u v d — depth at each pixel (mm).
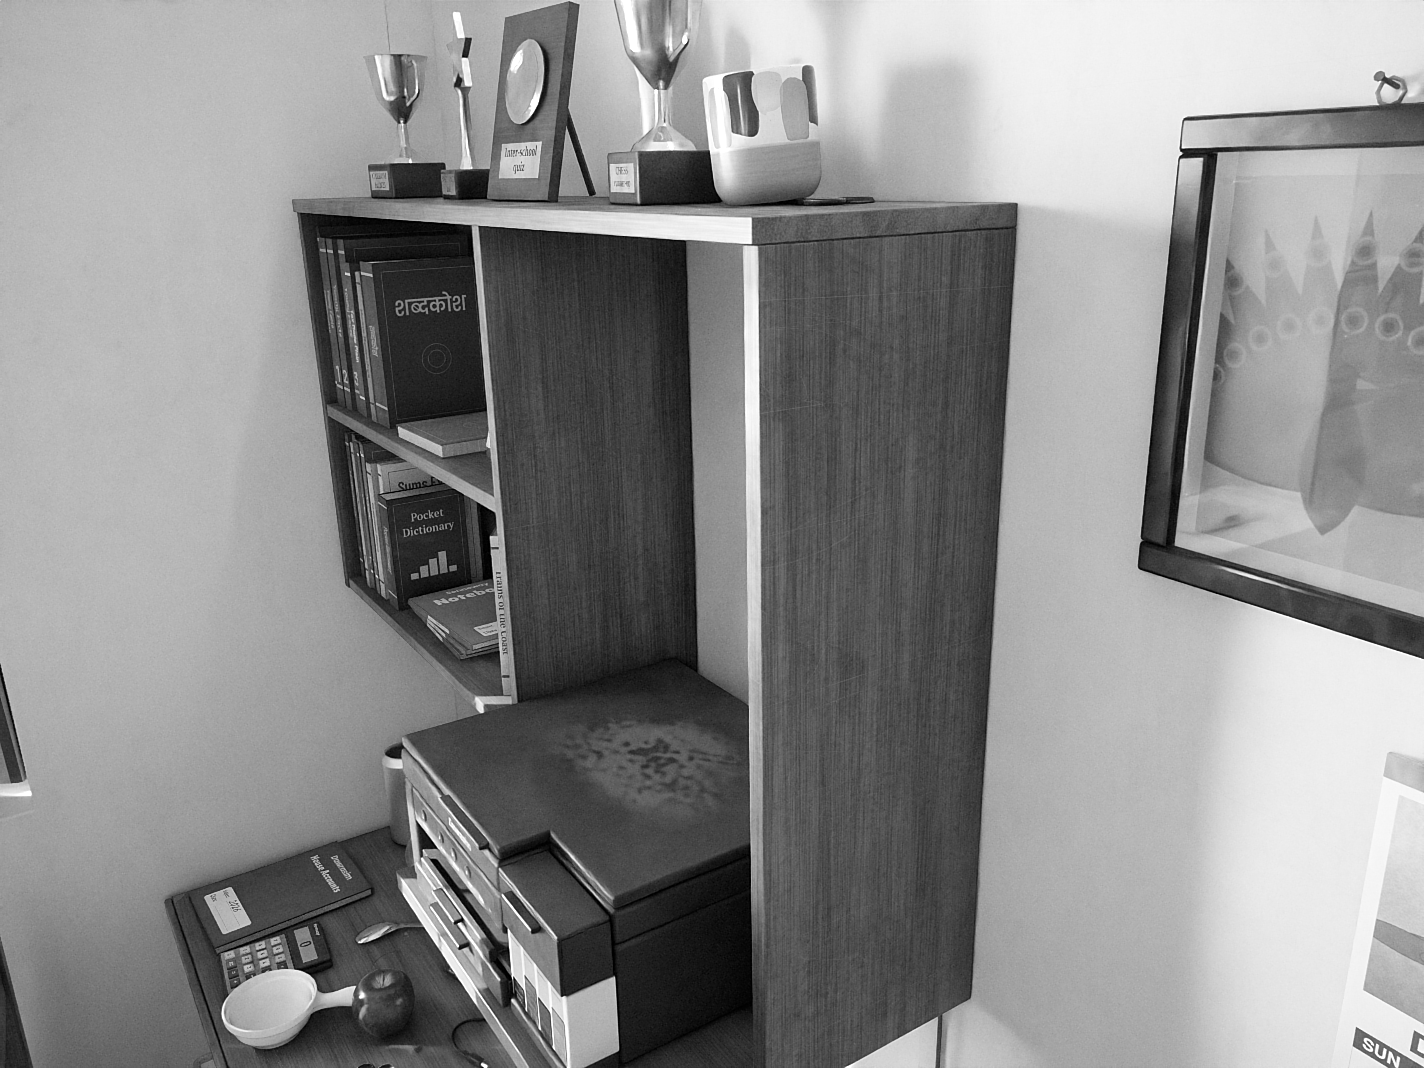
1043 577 893
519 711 1228
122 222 1548
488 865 1001
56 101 1474
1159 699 822
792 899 896
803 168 897
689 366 1277
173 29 1525
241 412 1692
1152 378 777
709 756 1124
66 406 1566
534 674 1261
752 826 872
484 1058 1452
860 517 834
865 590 855
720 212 792
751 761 854
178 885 1819
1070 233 811
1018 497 900
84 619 1645
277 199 1647
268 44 1591
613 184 1023
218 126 1582
